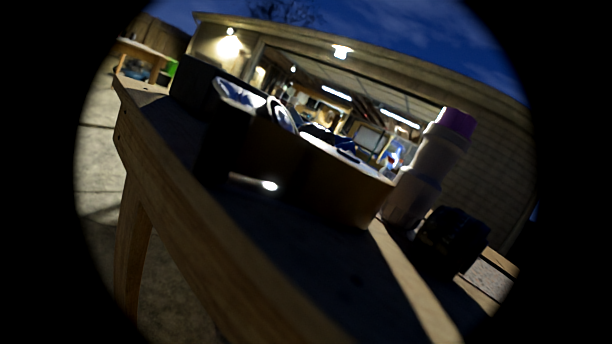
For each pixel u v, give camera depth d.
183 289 0.814
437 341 0.095
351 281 0.114
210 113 0.281
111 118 1.828
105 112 1.862
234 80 0.281
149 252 0.877
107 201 0.976
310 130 0.341
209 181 0.127
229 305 0.142
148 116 0.188
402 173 0.255
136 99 0.215
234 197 0.136
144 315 0.624
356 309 0.095
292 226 0.139
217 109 0.117
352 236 0.173
